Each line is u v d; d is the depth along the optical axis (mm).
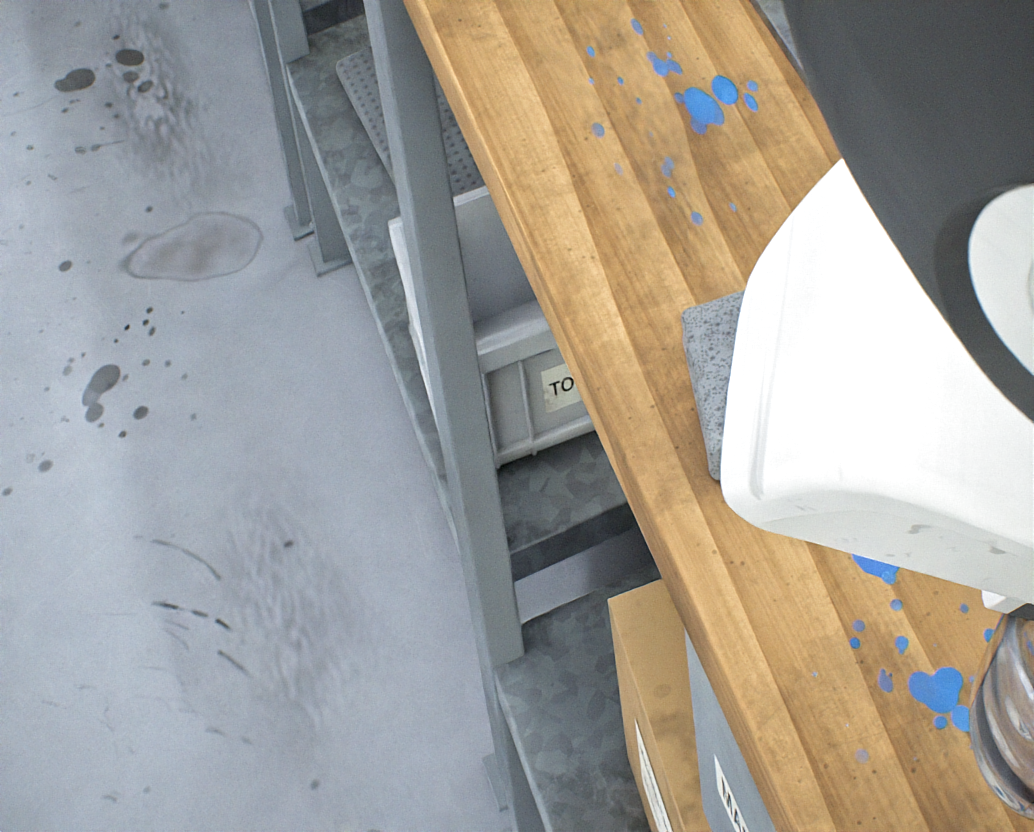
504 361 1941
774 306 364
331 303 2615
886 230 213
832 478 332
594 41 1211
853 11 191
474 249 2103
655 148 1138
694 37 1197
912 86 188
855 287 335
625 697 1723
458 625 2240
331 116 2424
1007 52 176
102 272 2731
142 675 2270
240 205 2773
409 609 2267
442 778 2114
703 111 1151
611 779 1784
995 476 321
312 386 2522
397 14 1543
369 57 2454
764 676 896
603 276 1078
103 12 3131
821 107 212
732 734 935
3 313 2711
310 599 2300
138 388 2573
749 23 1197
